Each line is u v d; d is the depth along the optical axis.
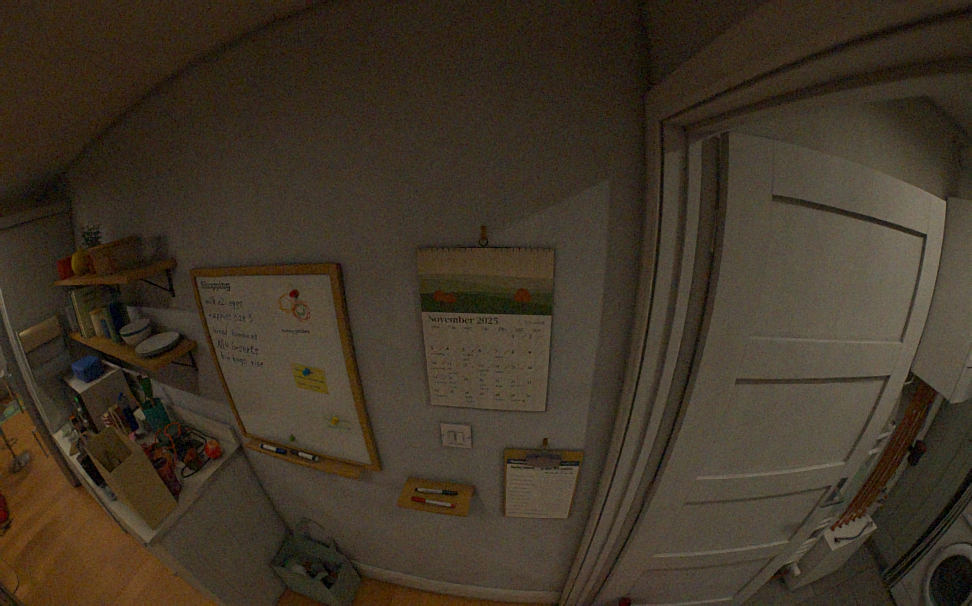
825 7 0.098
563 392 0.825
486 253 0.726
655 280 0.637
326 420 0.967
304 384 0.931
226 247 0.832
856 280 0.473
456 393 0.857
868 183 0.390
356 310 0.830
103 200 0.872
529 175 0.668
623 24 0.522
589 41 0.550
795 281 0.528
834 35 0.106
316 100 0.663
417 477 1.011
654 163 0.576
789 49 0.163
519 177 0.673
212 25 0.492
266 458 1.142
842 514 0.808
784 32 0.159
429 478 1.003
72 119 0.499
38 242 0.740
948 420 0.517
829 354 0.531
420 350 0.841
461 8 0.556
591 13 0.525
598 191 0.658
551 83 0.596
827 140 0.500
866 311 0.480
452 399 0.865
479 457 0.938
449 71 0.613
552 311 0.759
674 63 0.433
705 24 0.302
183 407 1.169
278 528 1.286
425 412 0.907
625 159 0.627
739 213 0.516
